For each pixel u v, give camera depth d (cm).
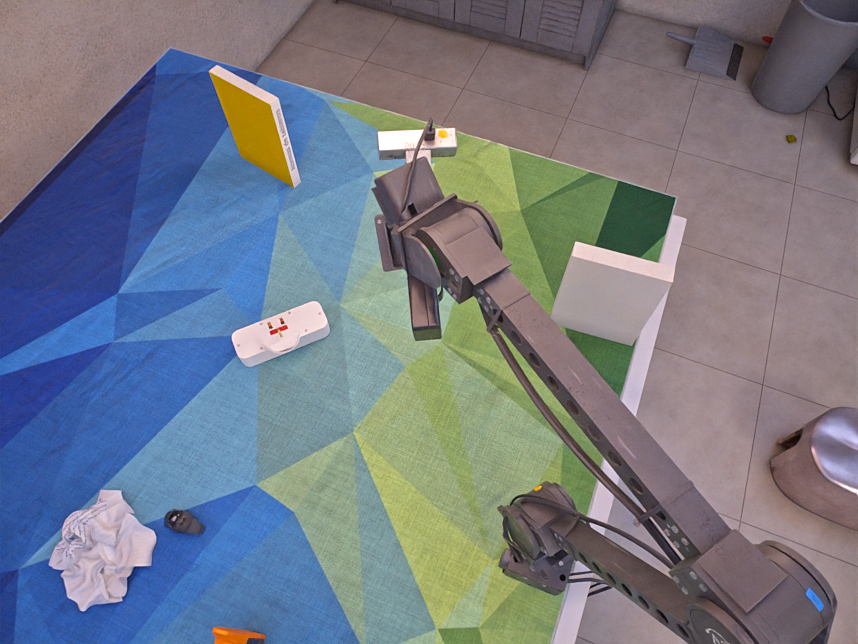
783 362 190.7
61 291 116.6
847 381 187.7
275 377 108.3
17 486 98.3
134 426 103.5
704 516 46.1
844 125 243.0
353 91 249.2
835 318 198.8
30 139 168.3
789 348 193.1
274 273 119.2
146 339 111.7
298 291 117.3
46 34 162.3
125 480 99.0
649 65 259.5
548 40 250.3
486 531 95.8
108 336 112.0
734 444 177.3
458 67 257.2
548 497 79.8
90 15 172.6
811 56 221.7
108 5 177.0
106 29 179.2
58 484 98.5
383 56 260.2
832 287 204.8
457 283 56.3
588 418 50.0
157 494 97.9
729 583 42.6
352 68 256.2
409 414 105.3
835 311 200.1
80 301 115.6
